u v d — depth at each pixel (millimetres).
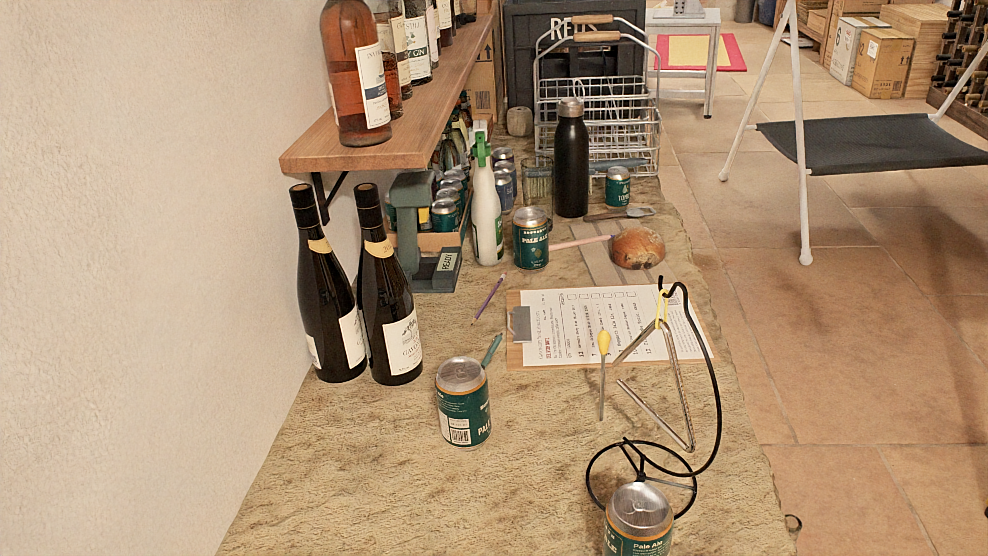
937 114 2395
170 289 657
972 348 1639
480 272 1243
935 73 3261
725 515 735
